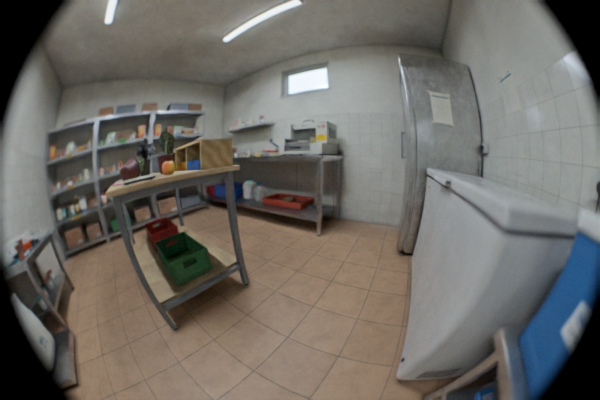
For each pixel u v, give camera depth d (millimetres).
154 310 639
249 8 883
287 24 1316
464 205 391
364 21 1119
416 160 1258
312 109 2394
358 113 2088
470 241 305
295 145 1941
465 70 677
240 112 3115
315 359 568
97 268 621
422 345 327
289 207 2367
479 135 828
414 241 1383
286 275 1310
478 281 198
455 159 1041
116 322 316
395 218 2143
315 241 1888
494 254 168
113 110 1035
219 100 3194
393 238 1837
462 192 411
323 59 2078
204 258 933
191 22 785
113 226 1292
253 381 401
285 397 327
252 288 1129
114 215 1485
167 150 870
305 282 1225
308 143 1860
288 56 2238
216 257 1130
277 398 317
